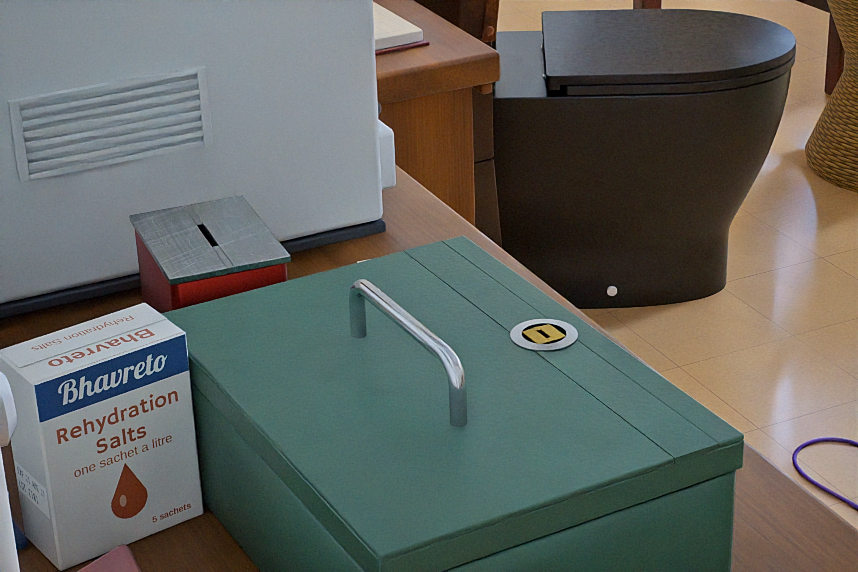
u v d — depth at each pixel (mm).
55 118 1071
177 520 914
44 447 851
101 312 1132
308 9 1119
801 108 3633
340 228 1195
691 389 2637
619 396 836
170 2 1078
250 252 989
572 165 2728
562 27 2857
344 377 860
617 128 2692
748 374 2671
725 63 2681
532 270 2847
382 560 729
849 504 2352
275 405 838
